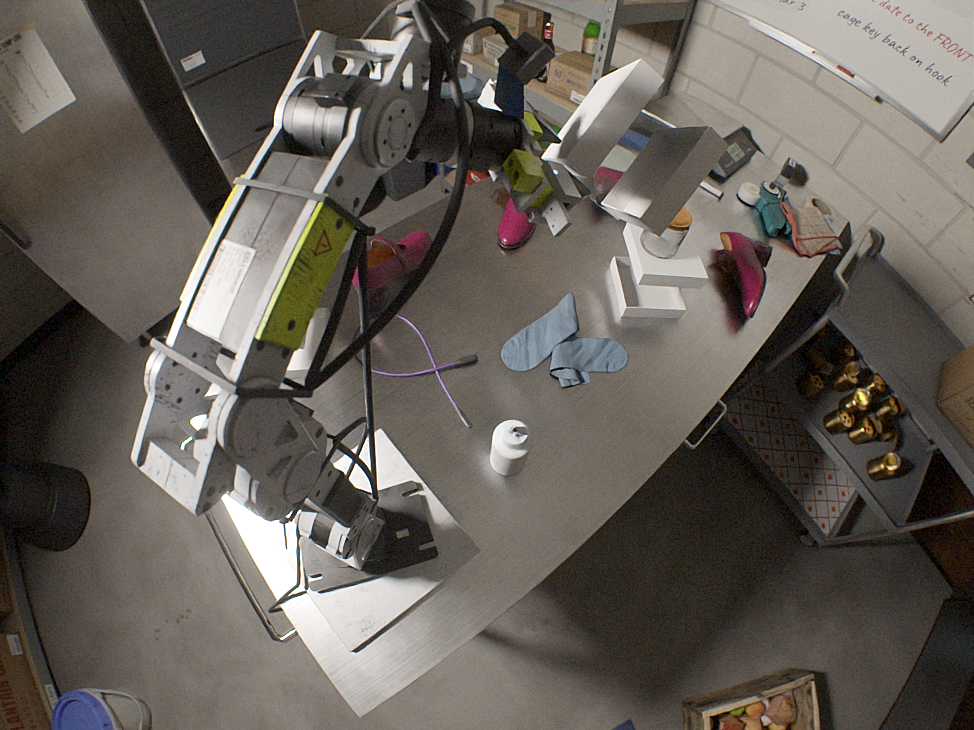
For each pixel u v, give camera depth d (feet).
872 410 3.685
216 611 4.127
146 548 4.396
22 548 4.112
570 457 2.196
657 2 2.930
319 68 0.717
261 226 0.655
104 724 2.647
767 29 2.697
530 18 4.478
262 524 1.984
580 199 1.126
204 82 3.830
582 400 2.348
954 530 4.393
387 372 2.412
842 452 3.465
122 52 3.815
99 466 4.866
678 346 2.525
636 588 4.422
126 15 3.593
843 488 4.409
